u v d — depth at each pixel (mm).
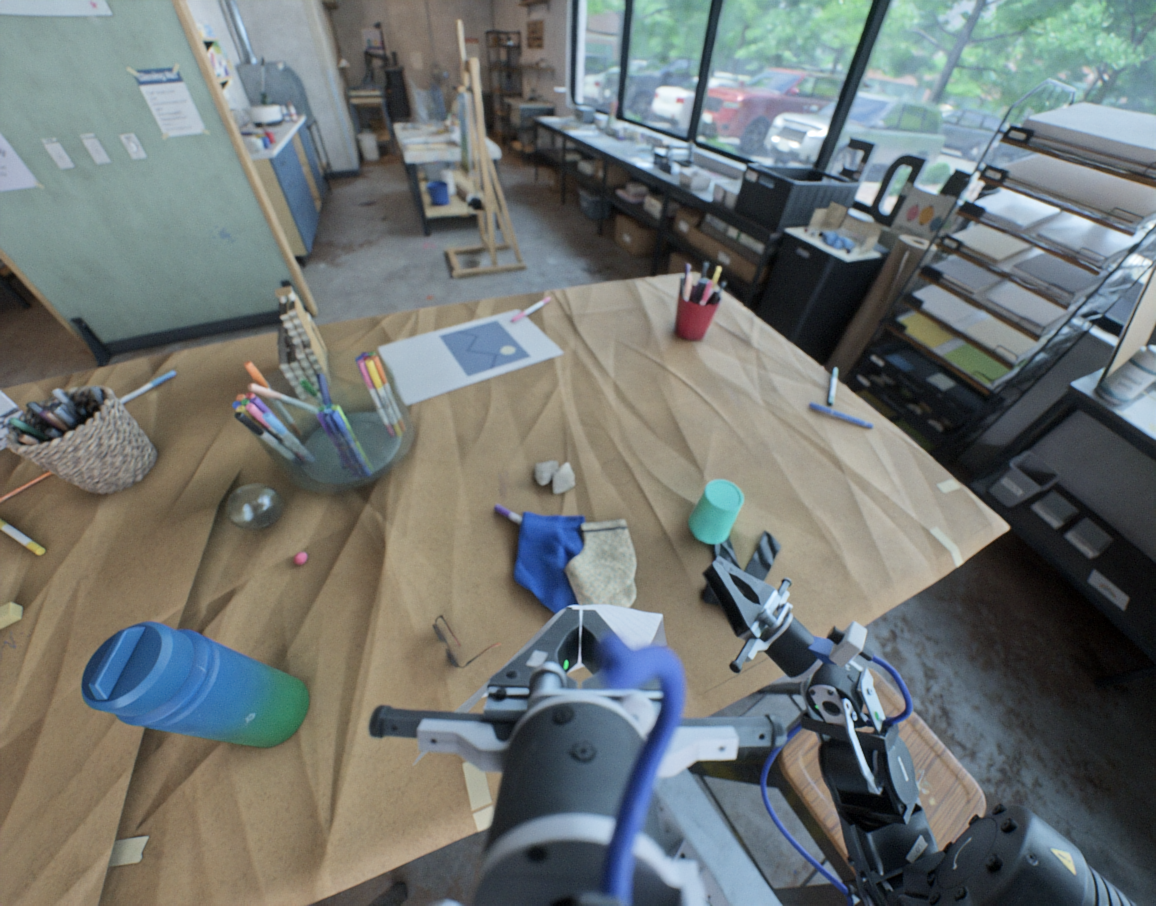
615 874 79
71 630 508
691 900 87
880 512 752
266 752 444
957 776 652
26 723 426
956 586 1615
